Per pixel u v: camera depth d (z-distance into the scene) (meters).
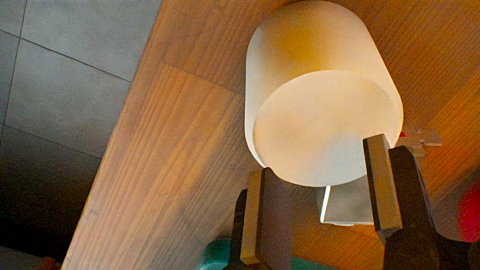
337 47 0.156
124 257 0.308
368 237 0.290
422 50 0.209
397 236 0.112
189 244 0.298
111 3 1.147
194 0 0.196
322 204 0.232
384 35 0.204
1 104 1.346
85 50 1.230
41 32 1.200
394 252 0.109
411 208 0.121
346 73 0.150
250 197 0.150
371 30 0.203
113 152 0.251
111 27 1.187
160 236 0.294
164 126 0.239
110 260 0.311
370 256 0.302
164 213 0.280
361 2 0.195
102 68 1.264
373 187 0.127
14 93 1.321
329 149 0.170
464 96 0.223
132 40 1.209
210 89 0.224
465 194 0.238
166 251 0.304
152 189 0.268
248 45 0.209
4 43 1.222
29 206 1.618
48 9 1.160
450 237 0.289
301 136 0.166
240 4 0.197
